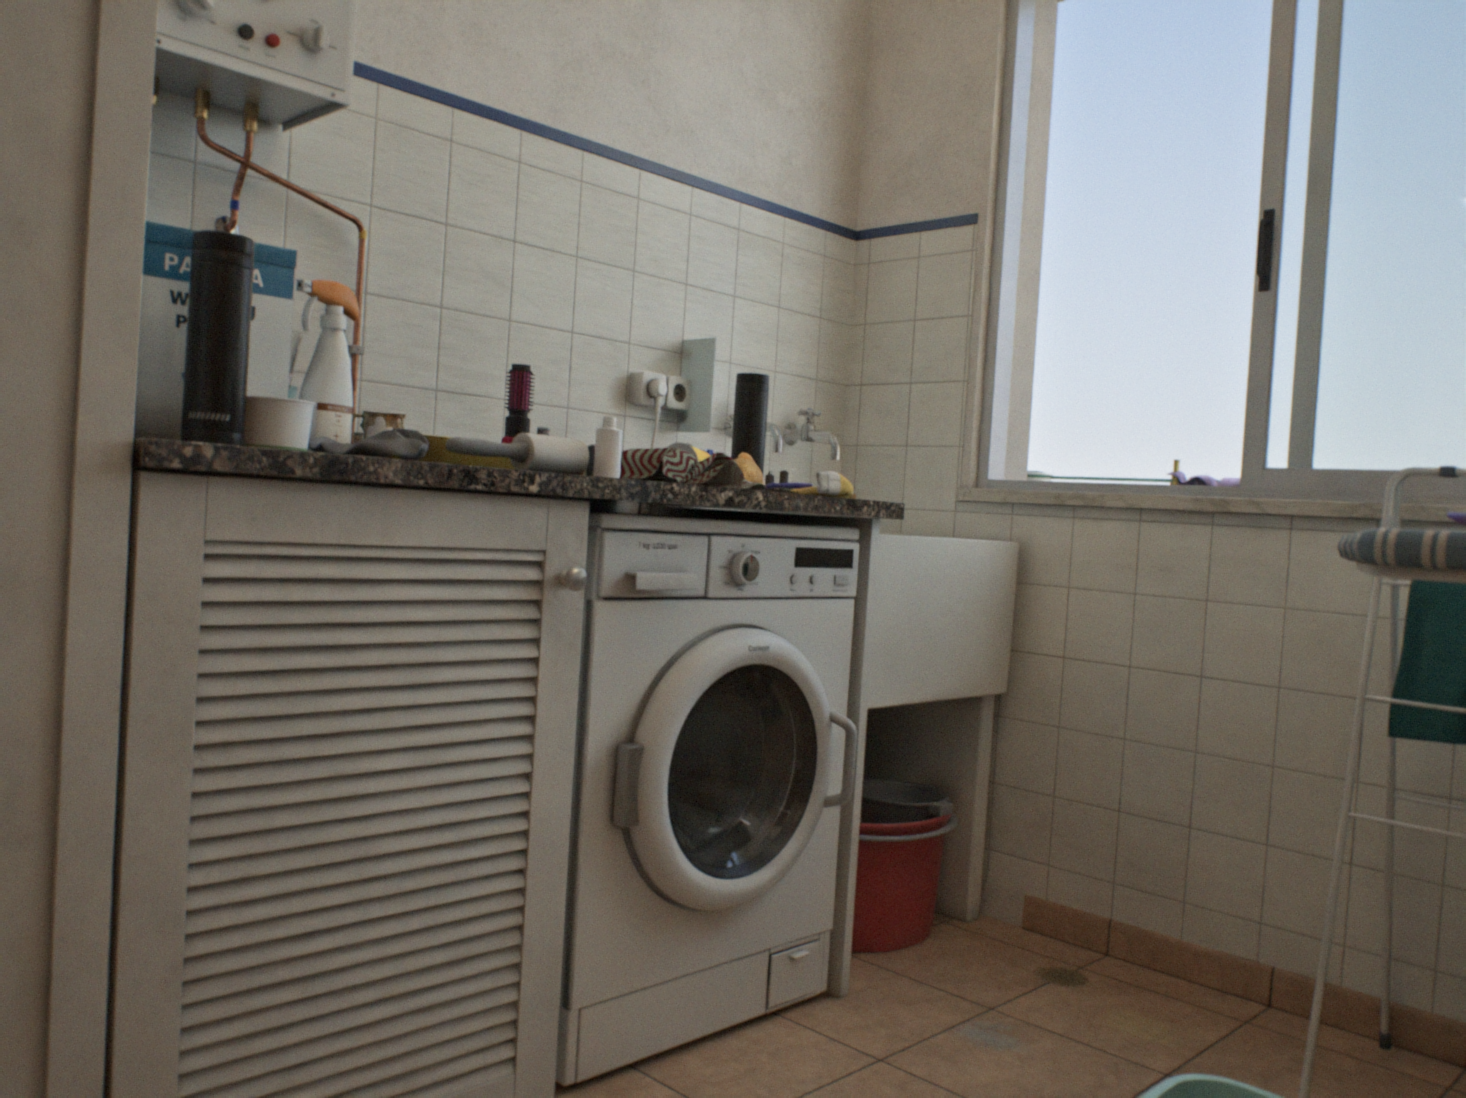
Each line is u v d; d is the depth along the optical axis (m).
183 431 1.326
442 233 2.176
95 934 1.239
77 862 1.222
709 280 2.659
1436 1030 2.063
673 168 2.559
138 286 1.231
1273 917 2.265
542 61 2.312
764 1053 1.936
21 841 1.191
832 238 2.947
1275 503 2.264
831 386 2.978
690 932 1.908
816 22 2.863
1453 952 2.054
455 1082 1.578
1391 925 2.058
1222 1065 1.992
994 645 2.574
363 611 1.442
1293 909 2.240
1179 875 2.394
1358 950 2.159
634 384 2.500
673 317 2.590
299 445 1.408
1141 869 2.449
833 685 2.125
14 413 1.164
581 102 2.384
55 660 1.204
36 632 1.190
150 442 1.230
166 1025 1.297
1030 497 2.627
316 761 1.414
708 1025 1.954
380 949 1.484
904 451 2.890
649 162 2.509
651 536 1.792
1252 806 2.298
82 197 1.195
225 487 1.308
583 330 2.419
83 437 1.202
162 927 1.288
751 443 2.314
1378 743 2.147
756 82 2.731
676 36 2.551
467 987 1.580
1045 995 2.253
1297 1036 2.129
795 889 2.086
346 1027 1.455
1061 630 2.589
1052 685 2.601
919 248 2.875
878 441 2.945
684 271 2.604
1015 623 2.668
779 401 2.846
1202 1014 2.205
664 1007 1.880
